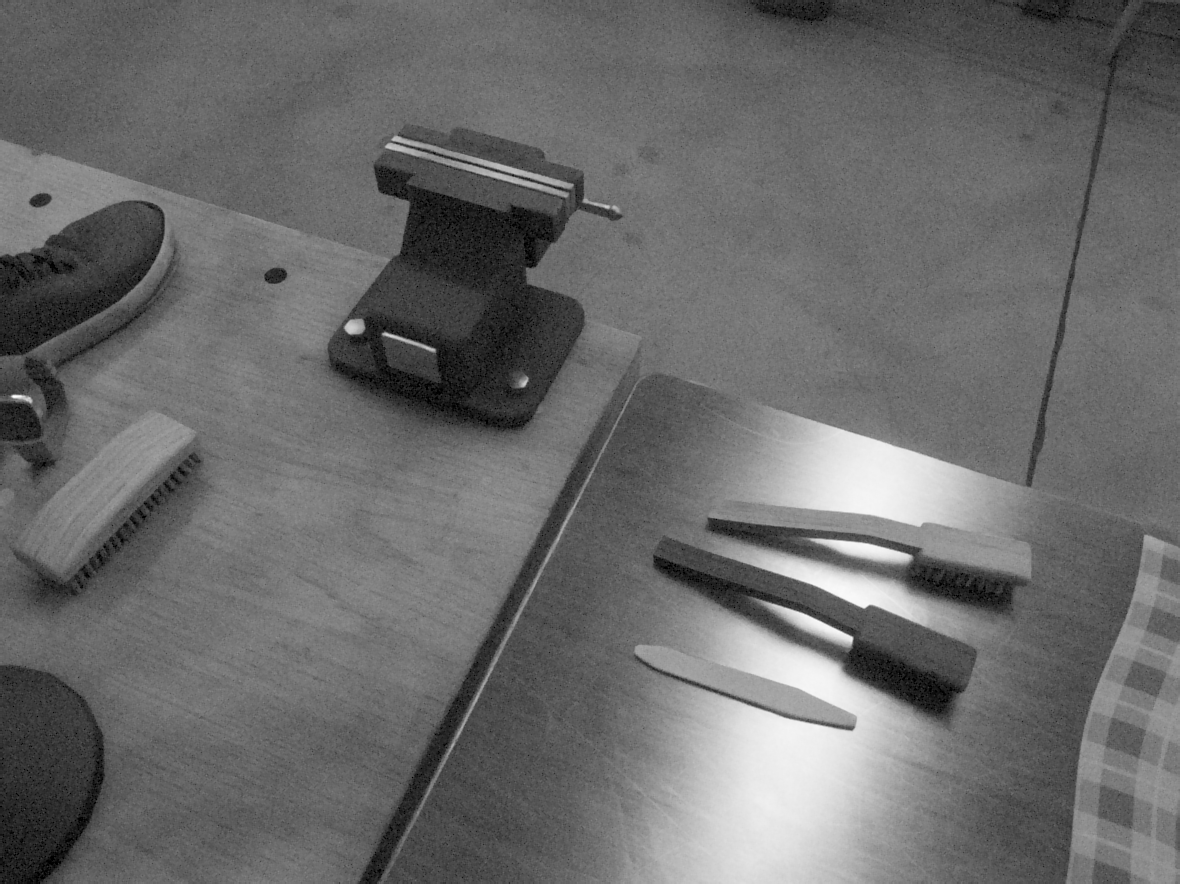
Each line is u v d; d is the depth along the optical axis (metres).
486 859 0.535
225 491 0.720
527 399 0.749
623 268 2.098
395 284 0.736
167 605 0.667
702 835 0.542
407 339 0.720
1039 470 1.800
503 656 0.602
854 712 0.582
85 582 0.674
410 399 0.768
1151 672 0.595
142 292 0.808
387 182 0.744
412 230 0.741
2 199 0.902
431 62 2.524
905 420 1.866
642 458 0.686
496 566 0.684
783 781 0.559
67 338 0.776
